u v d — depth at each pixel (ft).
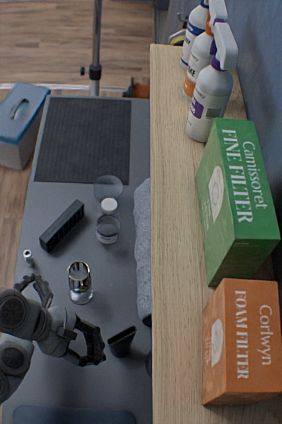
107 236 3.655
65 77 8.976
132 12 10.570
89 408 3.149
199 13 2.501
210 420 1.799
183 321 2.020
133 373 3.331
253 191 1.822
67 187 4.114
